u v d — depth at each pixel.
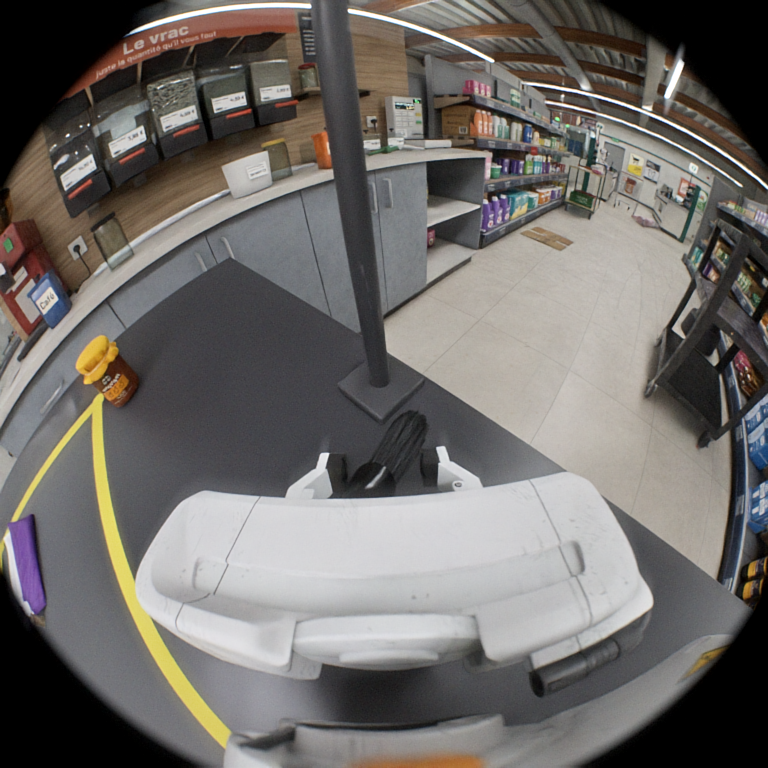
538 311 1.570
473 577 0.071
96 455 0.220
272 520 0.094
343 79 0.069
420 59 4.097
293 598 0.065
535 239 2.333
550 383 1.211
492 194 2.320
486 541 0.082
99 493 0.186
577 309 1.578
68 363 0.397
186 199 0.862
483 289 1.742
